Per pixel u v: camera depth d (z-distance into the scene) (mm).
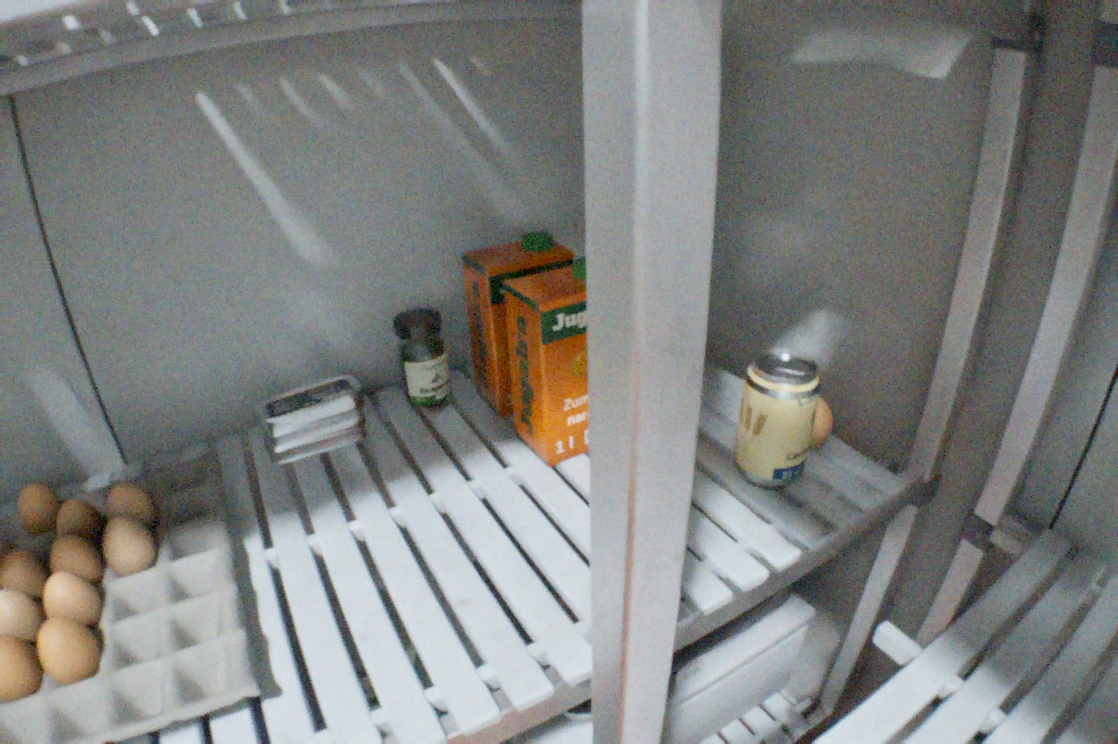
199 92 508
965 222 509
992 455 544
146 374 588
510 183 722
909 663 386
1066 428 470
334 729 353
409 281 709
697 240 175
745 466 551
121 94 469
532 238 626
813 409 515
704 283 183
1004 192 433
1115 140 341
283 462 599
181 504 505
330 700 372
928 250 552
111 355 559
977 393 544
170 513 491
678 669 623
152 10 292
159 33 423
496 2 584
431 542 507
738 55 680
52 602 351
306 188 604
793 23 599
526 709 384
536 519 531
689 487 221
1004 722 332
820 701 795
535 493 566
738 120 714
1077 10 358
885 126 550
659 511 218
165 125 504
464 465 603
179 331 591
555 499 553
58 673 318
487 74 650
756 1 629
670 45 144
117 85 463
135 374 581
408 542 865
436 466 597
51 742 287
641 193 159
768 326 775
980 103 459
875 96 548
